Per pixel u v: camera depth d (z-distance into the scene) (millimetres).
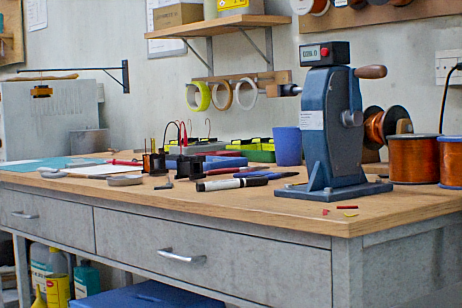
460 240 1144
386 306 1033
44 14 3018
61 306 2425
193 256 1217
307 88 1097
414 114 1571
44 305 2505
